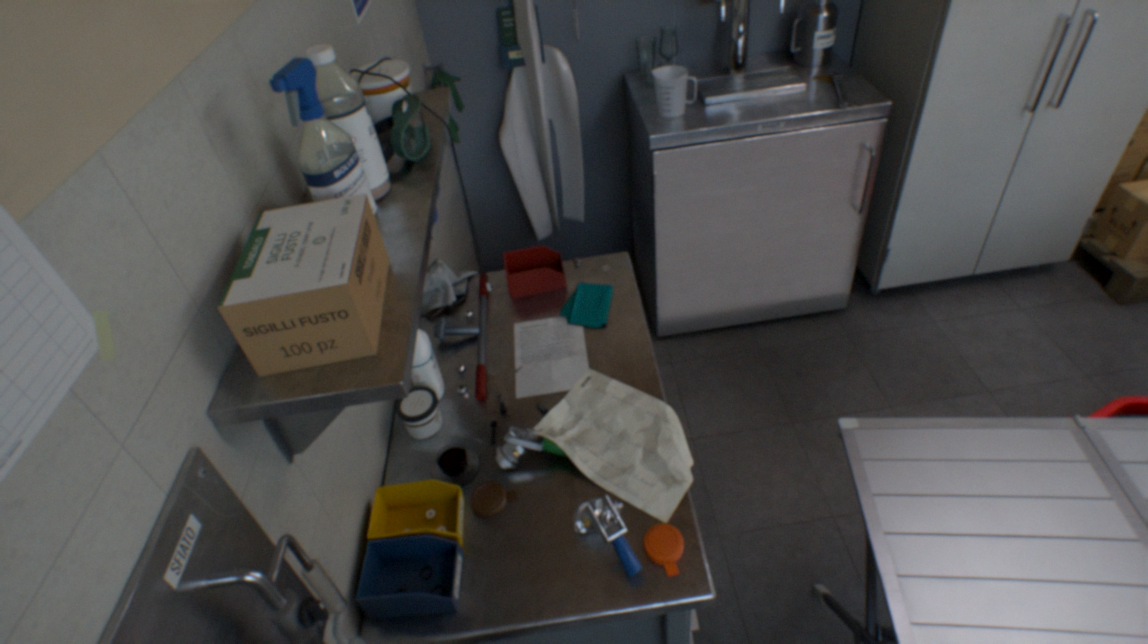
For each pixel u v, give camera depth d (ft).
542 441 4.211
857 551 6.581
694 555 3.678
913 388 8.087
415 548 3.744
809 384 8.317
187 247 2.450
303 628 2.479
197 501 2.244
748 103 7.529
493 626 3.491
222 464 2.489
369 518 3.994
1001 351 8.393
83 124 1.999
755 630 6.107
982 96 7.318
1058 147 7.871
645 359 4.893
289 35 3.737
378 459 4.314
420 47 7.826
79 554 1.769
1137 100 7.581
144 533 2.021
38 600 1.634
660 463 4.171
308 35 4.047
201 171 2.617
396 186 3.606
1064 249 8.958
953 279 9.543
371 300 2.621
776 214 7.953
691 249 8.154
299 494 3.099
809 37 7.945
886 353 8.578
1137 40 7.105
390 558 3.801
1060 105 7.331
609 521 3.674
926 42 7.099
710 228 7.980
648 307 9.592
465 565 3.778
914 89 7.452
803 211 7.968
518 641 4.070
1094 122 7.703
